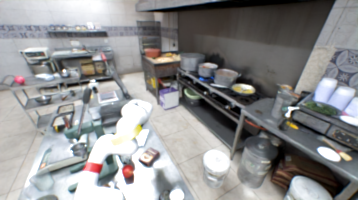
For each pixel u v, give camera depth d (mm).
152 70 3072
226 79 2165
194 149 2228
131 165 952
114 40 4599
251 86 2213
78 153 778
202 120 2684
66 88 3973
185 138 2430
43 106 2247
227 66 2546
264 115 1559
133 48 4973
